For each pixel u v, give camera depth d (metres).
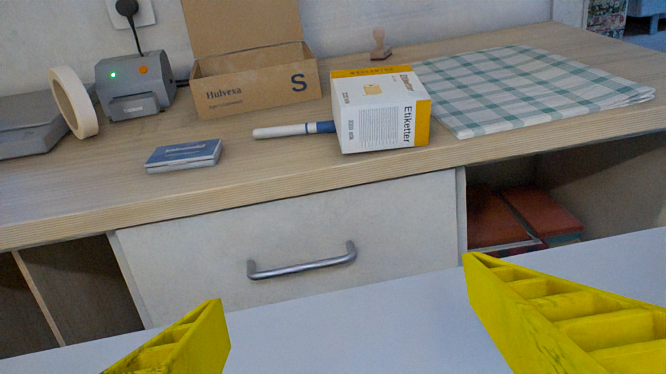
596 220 1.023
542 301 0.091
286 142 0.677
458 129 0.622
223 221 0.613
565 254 0.522
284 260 0.650
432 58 0.955
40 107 0.874
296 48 0.932
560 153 1.116
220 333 0.128
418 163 0.604
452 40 1.059
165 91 0.882
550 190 1.193
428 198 0.639
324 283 0.675
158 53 0.905
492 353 0.421
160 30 1.014
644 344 0.070
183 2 0.886
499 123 0.622
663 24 4.332
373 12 1.055
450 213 0.654
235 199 0.591
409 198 0.635
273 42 0.921
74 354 0.488
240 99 0.805
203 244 0.624
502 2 1.083
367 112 0.572
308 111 0.779
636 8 4.008
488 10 1.086
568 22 1.108
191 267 0.636
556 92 0.689
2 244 0.576
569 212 1.103
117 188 0.617
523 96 0.693
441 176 0.627
